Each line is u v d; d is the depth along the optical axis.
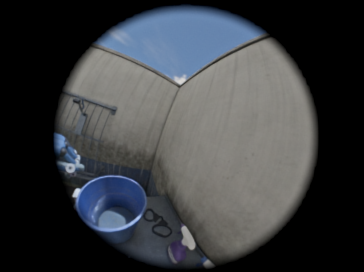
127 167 0.949
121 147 0.873
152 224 0.281
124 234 0.112
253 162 0.203
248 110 0.258
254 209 0.140
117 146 0.838
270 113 0.183
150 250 0.135
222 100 0.389
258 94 0.226
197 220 0.277
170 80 1.058
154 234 0.224
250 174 0.199
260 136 0.204
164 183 0.667
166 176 0.670
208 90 0.519
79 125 0.429
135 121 0.933
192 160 0.458
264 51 0.176
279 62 0.129
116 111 0.761
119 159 0.871
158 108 1.079
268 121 0.187
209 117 0.442
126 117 0.853
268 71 0.180
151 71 0.879
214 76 0.501
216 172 0.309
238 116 0.293
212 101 0.455
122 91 0.744
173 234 0.255
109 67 0.541
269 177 0.147
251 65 0.252
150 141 1.104
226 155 0.297
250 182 0.189
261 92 0.215
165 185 0.640
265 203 0.124
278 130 0.155
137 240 0.159
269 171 0.153
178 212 0.398
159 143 1.132
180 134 0.671
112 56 0.502
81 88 0.400
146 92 0.929
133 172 1.010
